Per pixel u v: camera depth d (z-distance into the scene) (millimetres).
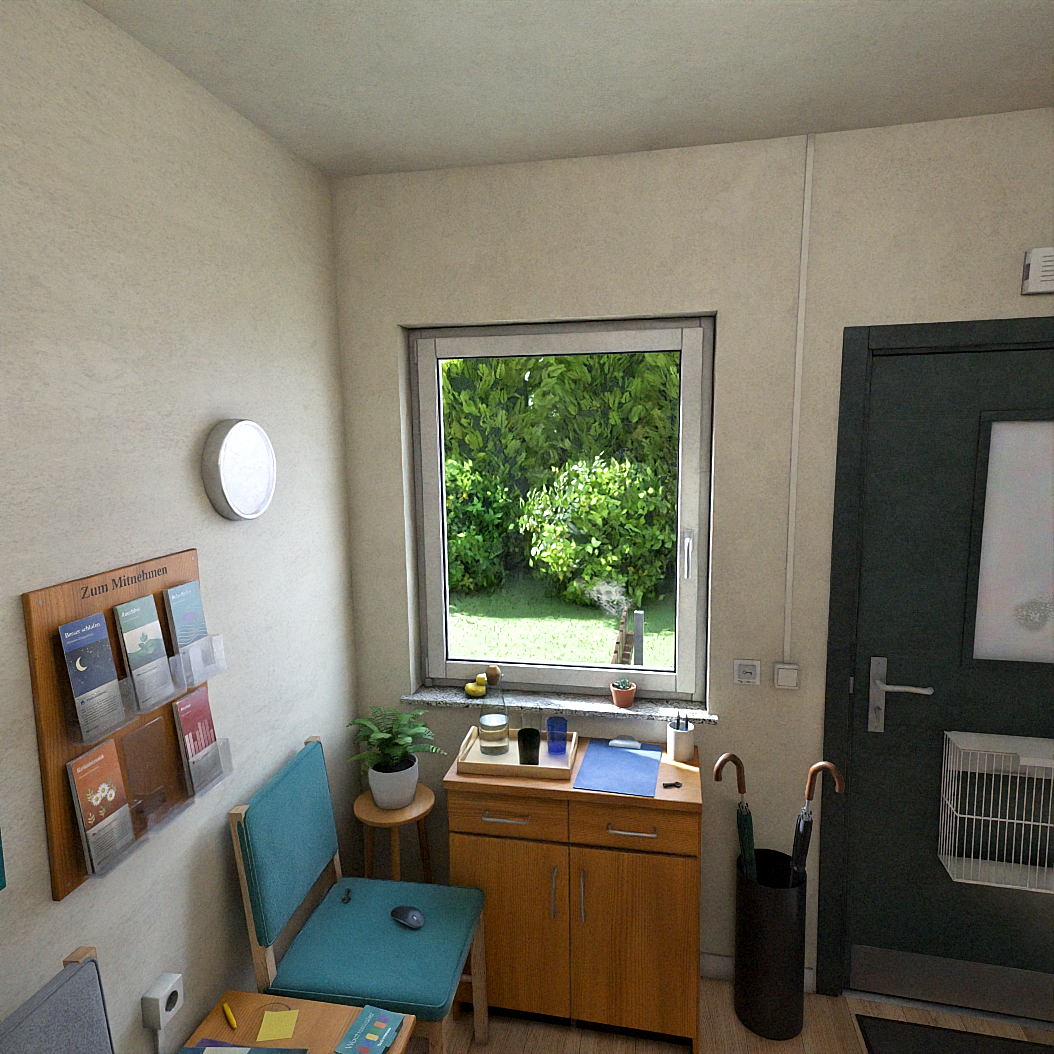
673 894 2074
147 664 1477
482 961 2165
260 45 1526
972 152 1975
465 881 2199
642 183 2143
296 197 2123
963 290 2024
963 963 2307
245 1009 1747
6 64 1229
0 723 1223
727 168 2093
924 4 1429
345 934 1973
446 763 2547
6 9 1231
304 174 2168
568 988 2182
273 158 2004
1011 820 2097
